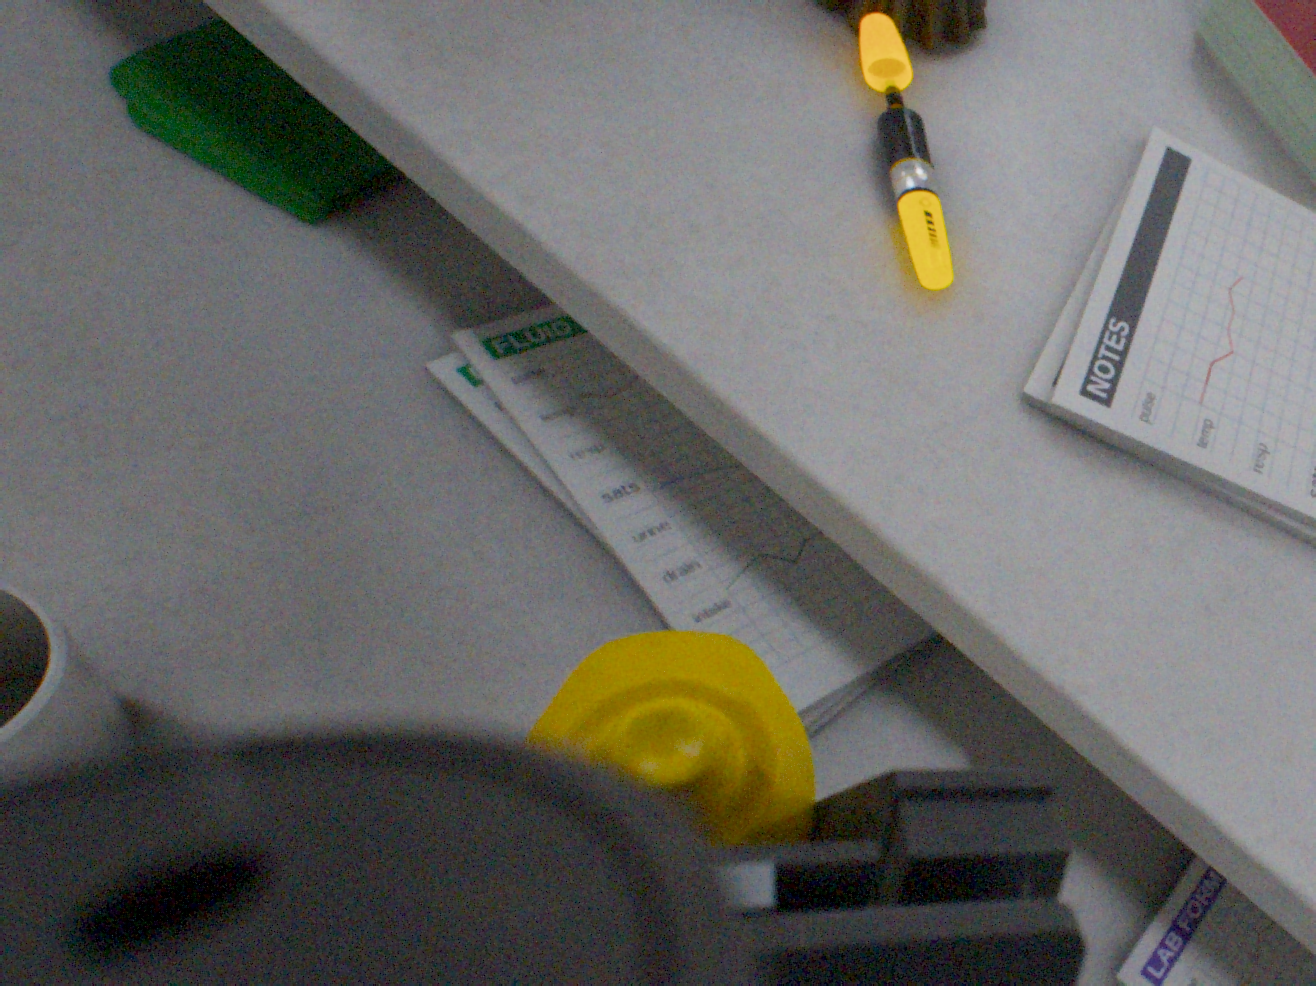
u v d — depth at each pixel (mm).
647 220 409
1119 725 401
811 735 589
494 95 403
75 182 549
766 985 51
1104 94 568
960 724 630
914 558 395
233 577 503
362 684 506
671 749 202
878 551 401
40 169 544
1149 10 622
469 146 389
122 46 590
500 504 571
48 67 568
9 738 375
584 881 51
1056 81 555
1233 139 601
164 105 580
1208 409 481
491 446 582
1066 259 500
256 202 585
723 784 213
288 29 381
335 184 595
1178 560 449
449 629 533
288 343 560
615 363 617
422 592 535
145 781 57
